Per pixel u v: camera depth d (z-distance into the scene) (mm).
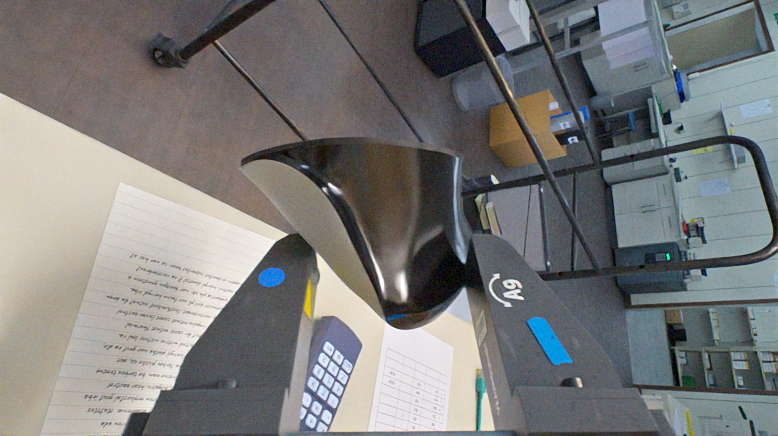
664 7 7105
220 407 119
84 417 255
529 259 2486
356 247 160
